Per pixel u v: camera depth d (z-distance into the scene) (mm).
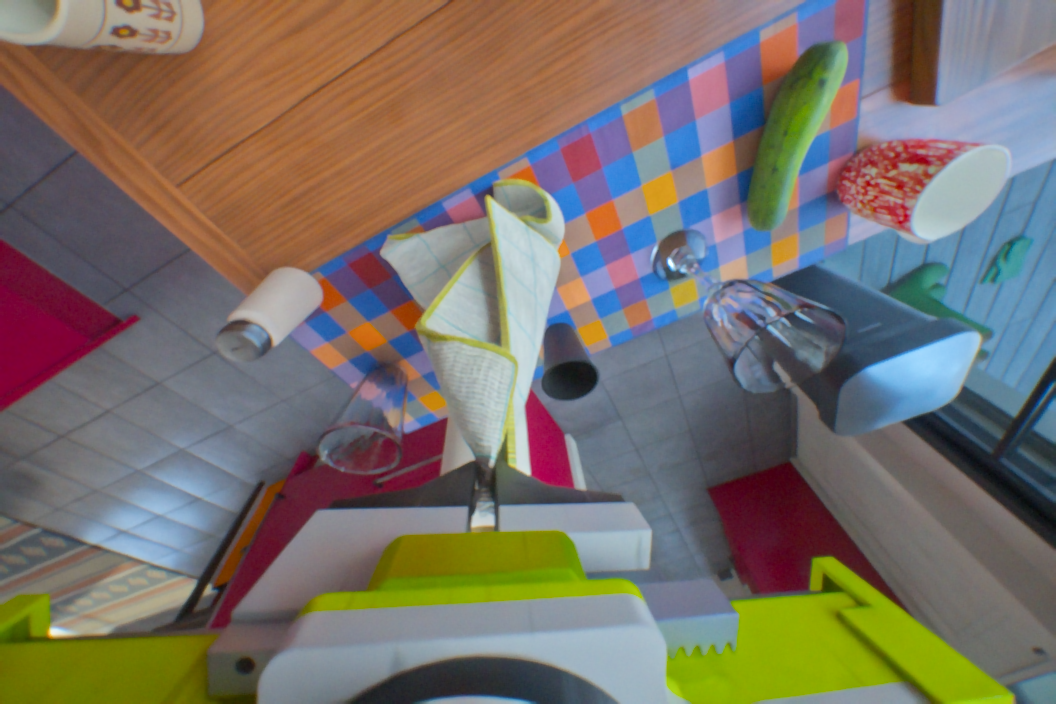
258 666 50
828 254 427
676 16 277
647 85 303
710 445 2045
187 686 52
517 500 94
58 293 1060
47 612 64
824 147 350
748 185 365
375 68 277
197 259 1099
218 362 1339
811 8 282
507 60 283
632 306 442
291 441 1647
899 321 792
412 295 400
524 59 284
